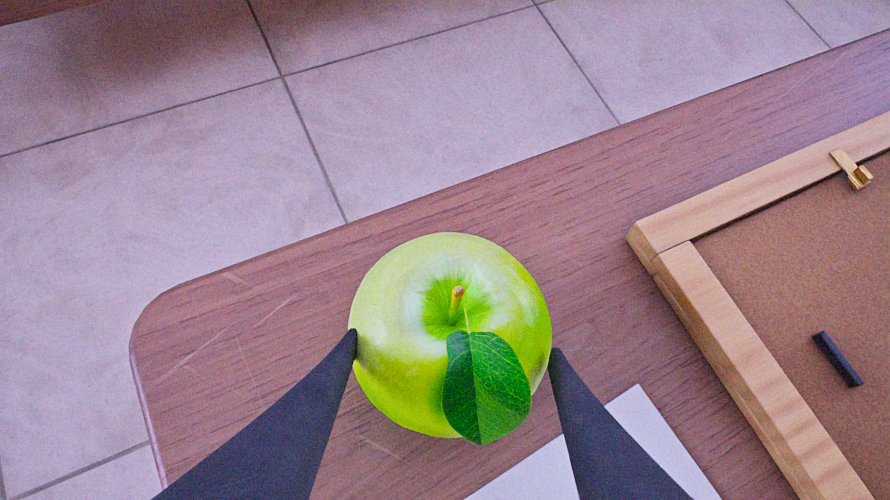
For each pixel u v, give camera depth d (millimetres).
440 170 824
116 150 791
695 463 257
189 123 820
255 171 797
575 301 287
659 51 963
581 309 286
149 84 843
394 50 913
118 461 628
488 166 835
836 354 266
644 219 290
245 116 834
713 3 1025
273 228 762
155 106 827
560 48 946
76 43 862
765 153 338
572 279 292
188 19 902
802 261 293
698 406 270
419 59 909
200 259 735
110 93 830
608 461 146
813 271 292
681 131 340
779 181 308
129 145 796
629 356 278
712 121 345
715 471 258
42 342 674
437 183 815
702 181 326
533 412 262
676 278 278
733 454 262
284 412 152
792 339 275
